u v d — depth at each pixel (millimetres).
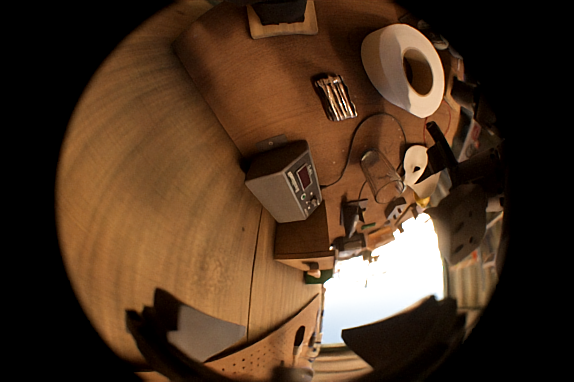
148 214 68
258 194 219
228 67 93
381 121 146
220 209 175
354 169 252
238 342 98
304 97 144
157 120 67
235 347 85
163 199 89
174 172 104
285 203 236
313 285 782
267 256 280
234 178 219
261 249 263
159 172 84
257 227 266
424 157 149
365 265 7163
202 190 147
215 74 98
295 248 295
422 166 170
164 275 66
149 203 71
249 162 260
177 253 92
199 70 81
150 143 67
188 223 118
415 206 321
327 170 265
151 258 59
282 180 188
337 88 112
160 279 59
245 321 141
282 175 180
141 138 53
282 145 221
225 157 199
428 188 177
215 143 176
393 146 179
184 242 106
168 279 68
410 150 160
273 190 208
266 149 229
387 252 4815
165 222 87
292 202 232
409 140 150
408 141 153
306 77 115
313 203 261
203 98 134
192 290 90
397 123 134
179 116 99
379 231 545
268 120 182
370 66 60
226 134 204
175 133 99
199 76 92
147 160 67
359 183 286
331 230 529
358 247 523
